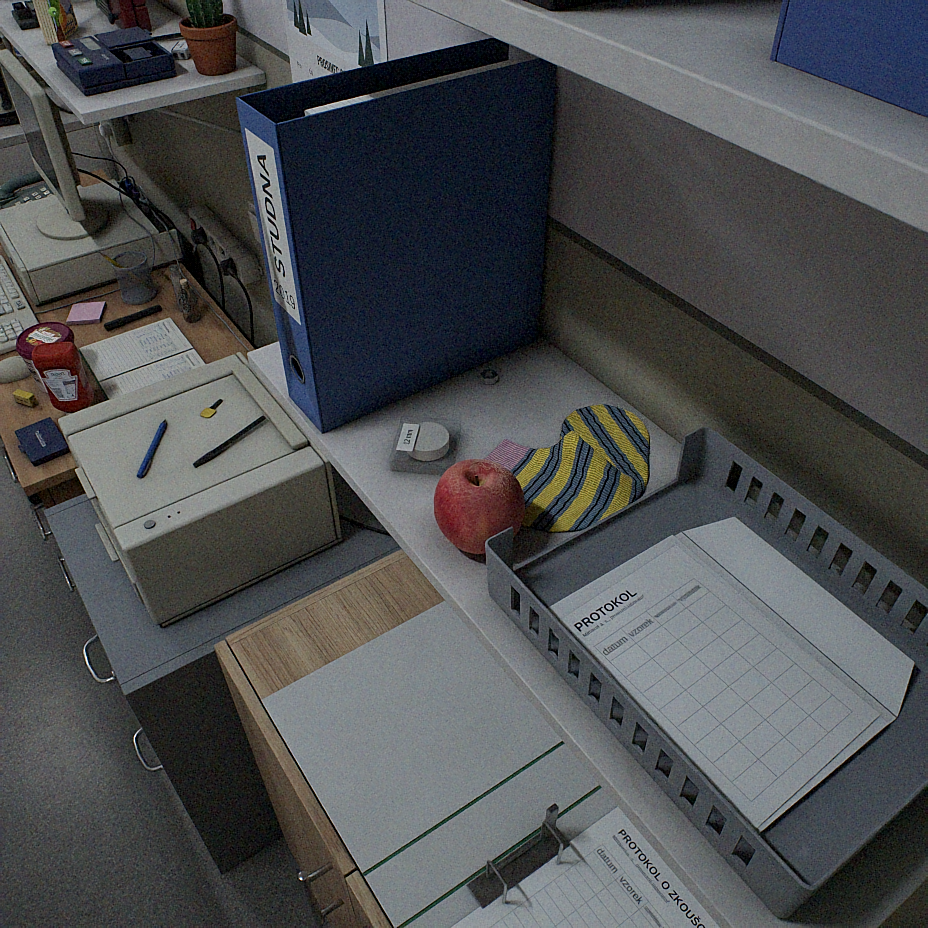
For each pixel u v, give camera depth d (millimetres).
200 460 1341
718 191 686
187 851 1792
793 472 741
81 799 1873
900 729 619
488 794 1061
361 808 1047
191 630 1353
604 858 1000
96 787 1894
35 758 1944
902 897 536
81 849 1792
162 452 1367
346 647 1223
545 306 961
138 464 1347
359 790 1064
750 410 755
